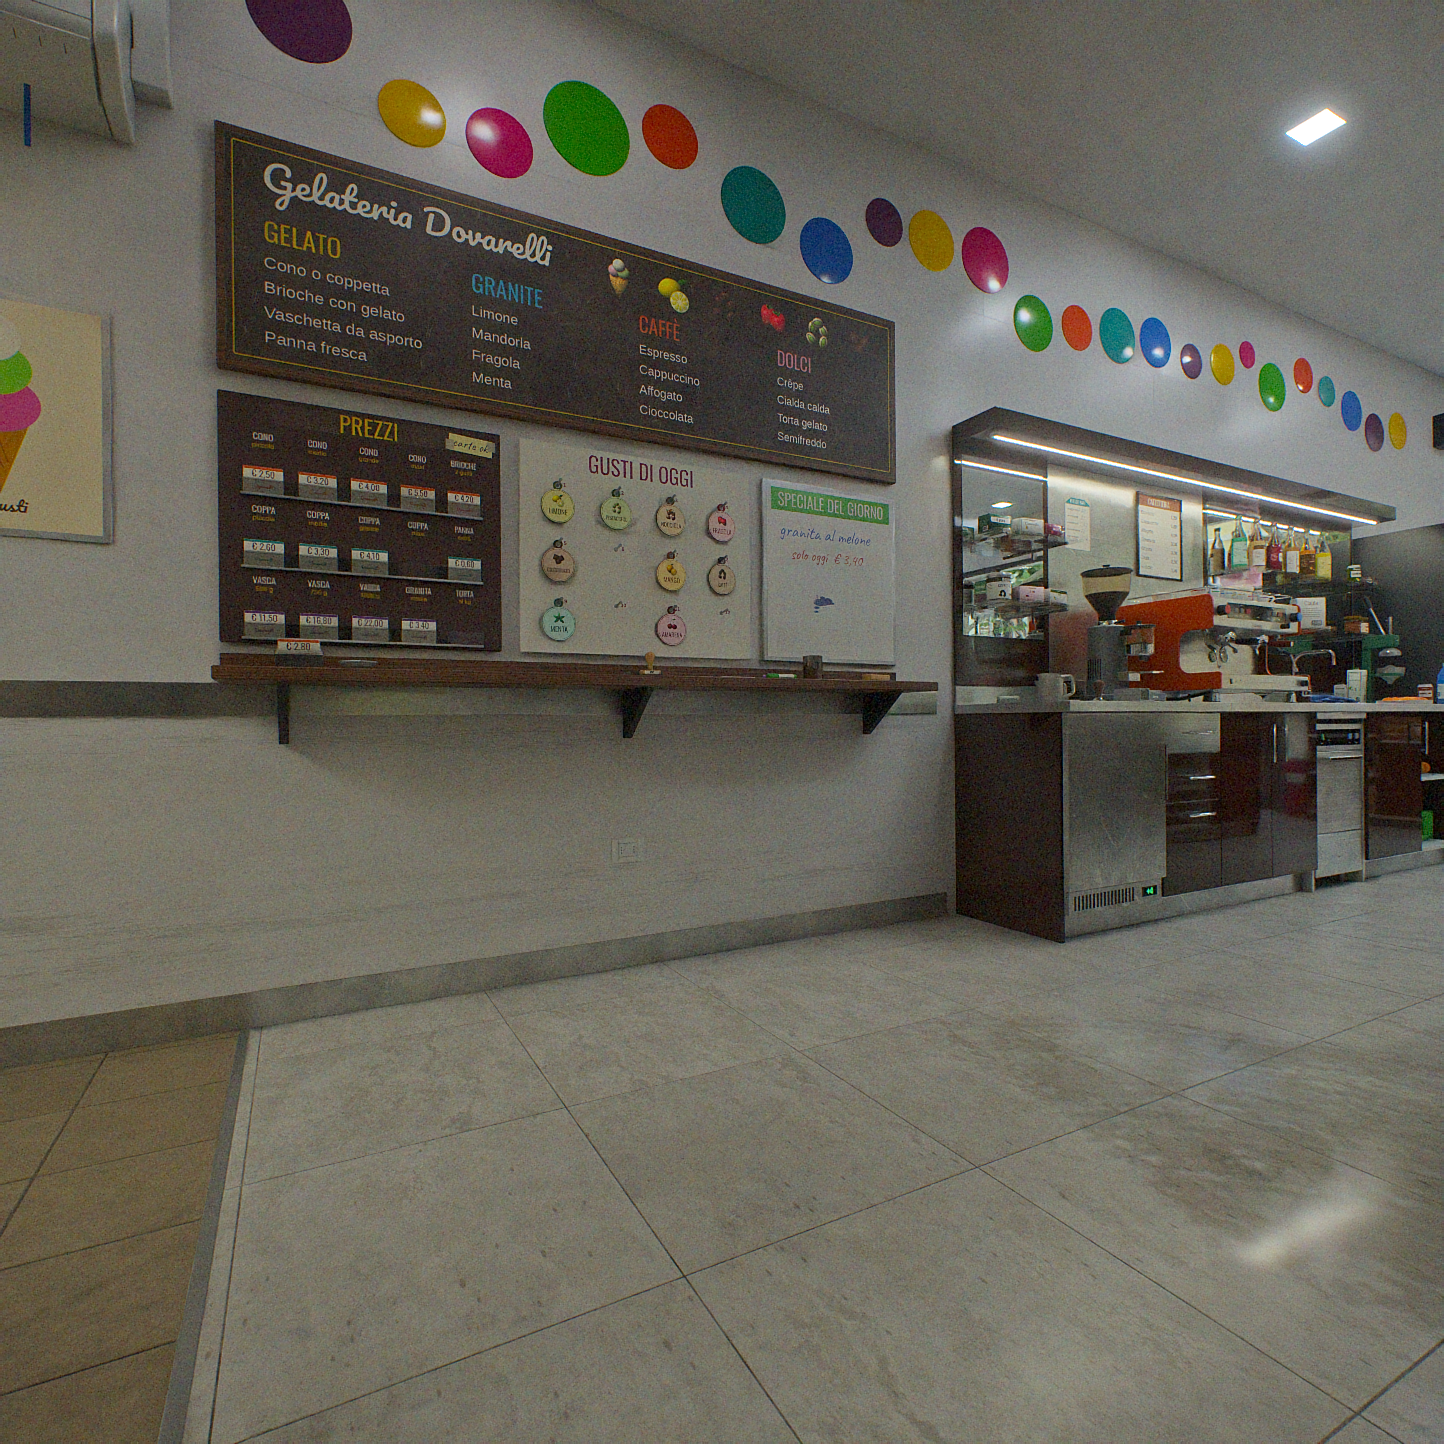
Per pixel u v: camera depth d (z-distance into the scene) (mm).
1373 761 4010
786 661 3001
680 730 2805
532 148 2557
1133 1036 2073
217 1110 1715
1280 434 4641
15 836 1951
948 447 3410
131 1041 2056
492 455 2477
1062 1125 1620
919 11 2706
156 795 2086
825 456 3064
